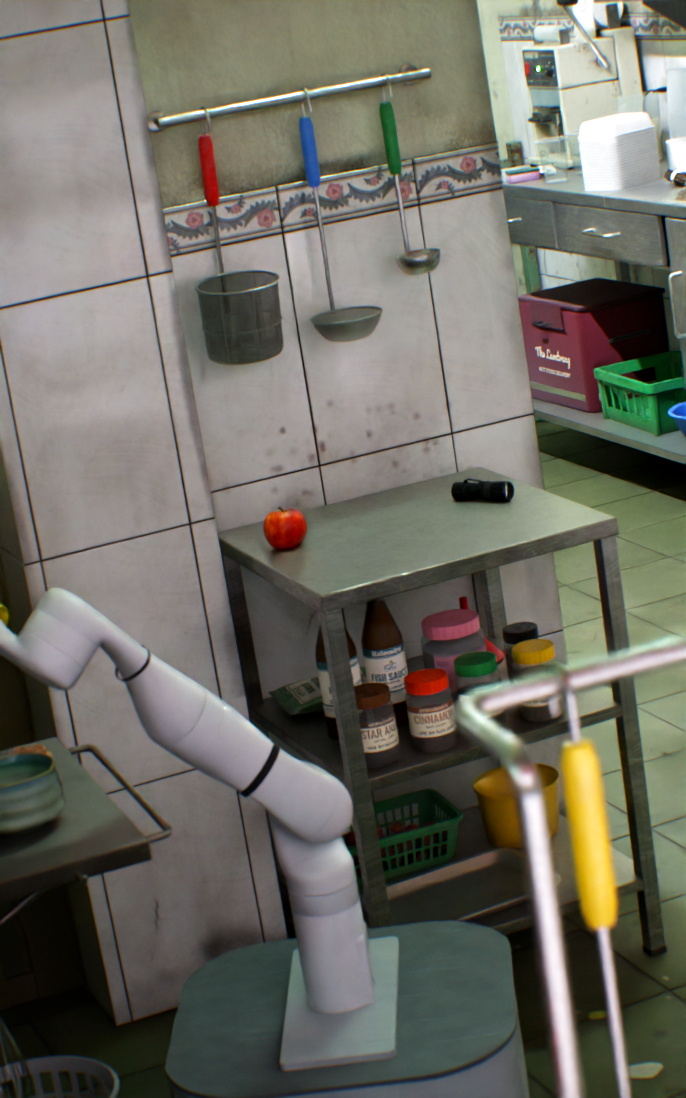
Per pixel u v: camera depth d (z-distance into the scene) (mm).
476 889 3857
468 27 3971
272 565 3683
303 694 3907
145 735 3807
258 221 3892
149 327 3681
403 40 3931
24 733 3922
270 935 3959
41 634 2853
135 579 3751
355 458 4042
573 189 6522
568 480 6913
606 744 4800
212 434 3935
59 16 3534
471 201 4034
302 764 3025
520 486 3920
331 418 4011
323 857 3100
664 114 6997
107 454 3694
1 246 3568
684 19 6644
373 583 3510
